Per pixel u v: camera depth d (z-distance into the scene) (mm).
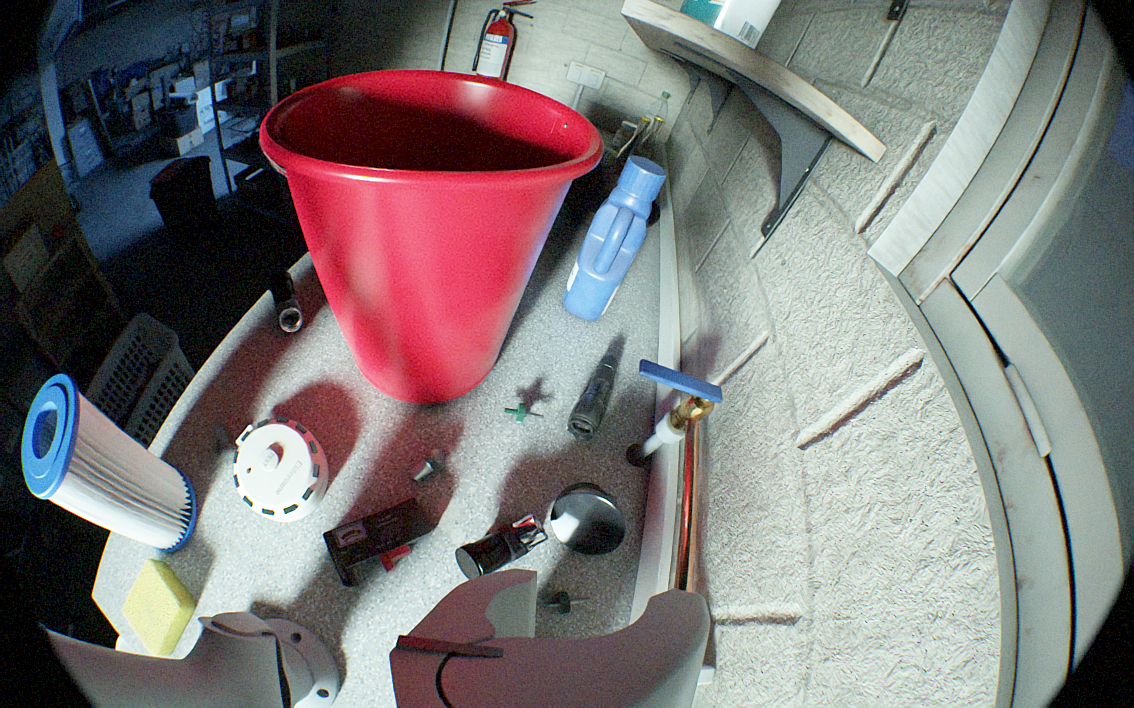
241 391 302
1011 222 93
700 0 236
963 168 126
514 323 515
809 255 277
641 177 416
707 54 226
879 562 107
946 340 146
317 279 448
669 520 331
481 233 208
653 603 104
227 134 2103
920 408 125
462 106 336
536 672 59
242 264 1352
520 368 467
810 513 176
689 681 64
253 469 235
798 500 192
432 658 58
